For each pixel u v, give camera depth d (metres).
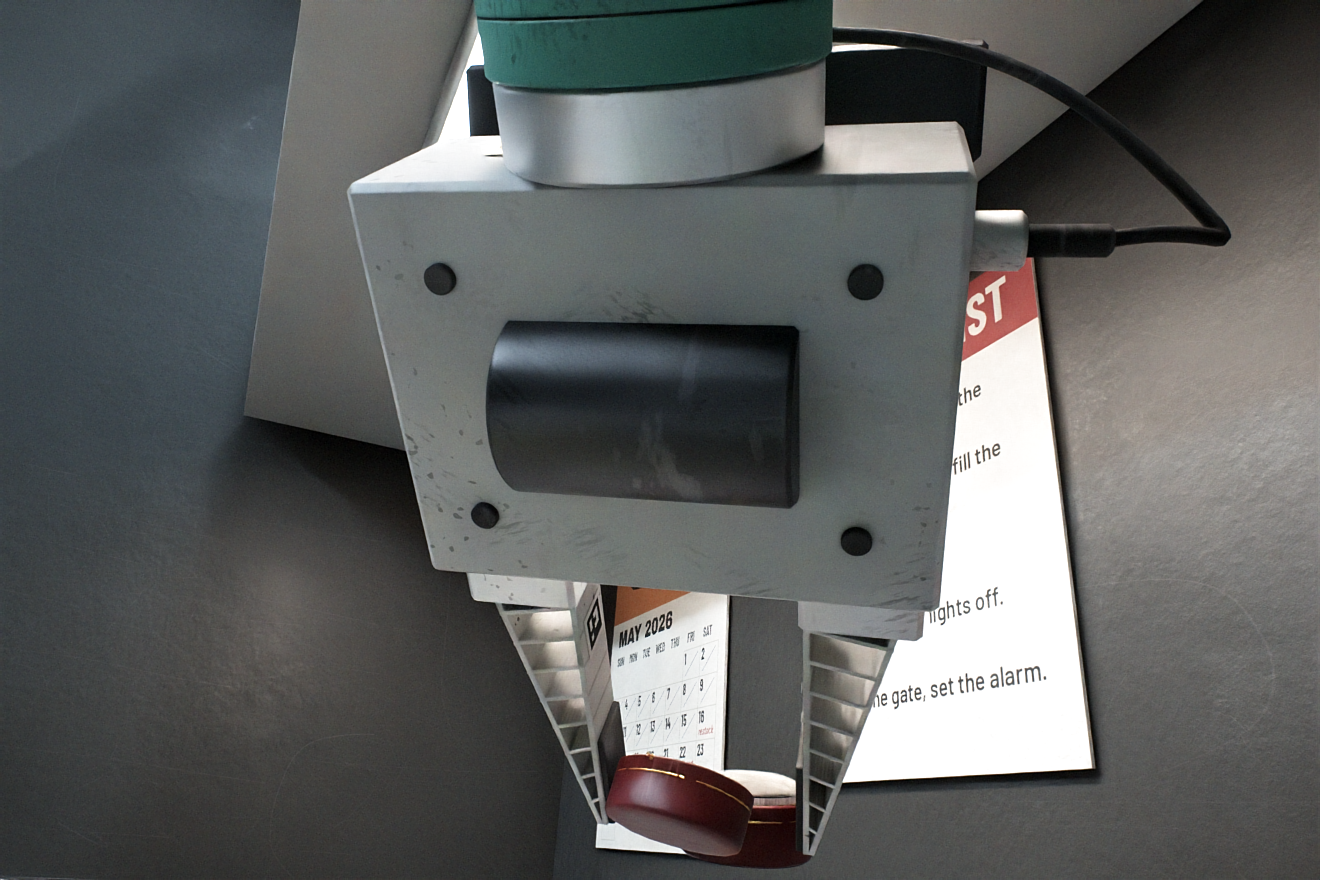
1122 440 0.437
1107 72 0.495
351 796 0.915
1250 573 0.367
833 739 0.236
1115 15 0.463
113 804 0.830
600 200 0.161
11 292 0.940
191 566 0.924
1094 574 0.434
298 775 0.901
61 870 0.799
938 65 0.205
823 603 0.205
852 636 0.212
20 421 0.903
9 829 0.793
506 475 0.176
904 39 0.189
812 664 0.218
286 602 0.950
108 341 0.964
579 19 0.140
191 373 0.989
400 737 0.953
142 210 1.026
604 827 0.861
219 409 0.988
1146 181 0.460
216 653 0.907
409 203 0.170
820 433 0.173
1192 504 0.397
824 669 0.229
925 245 0.152
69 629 0.862
